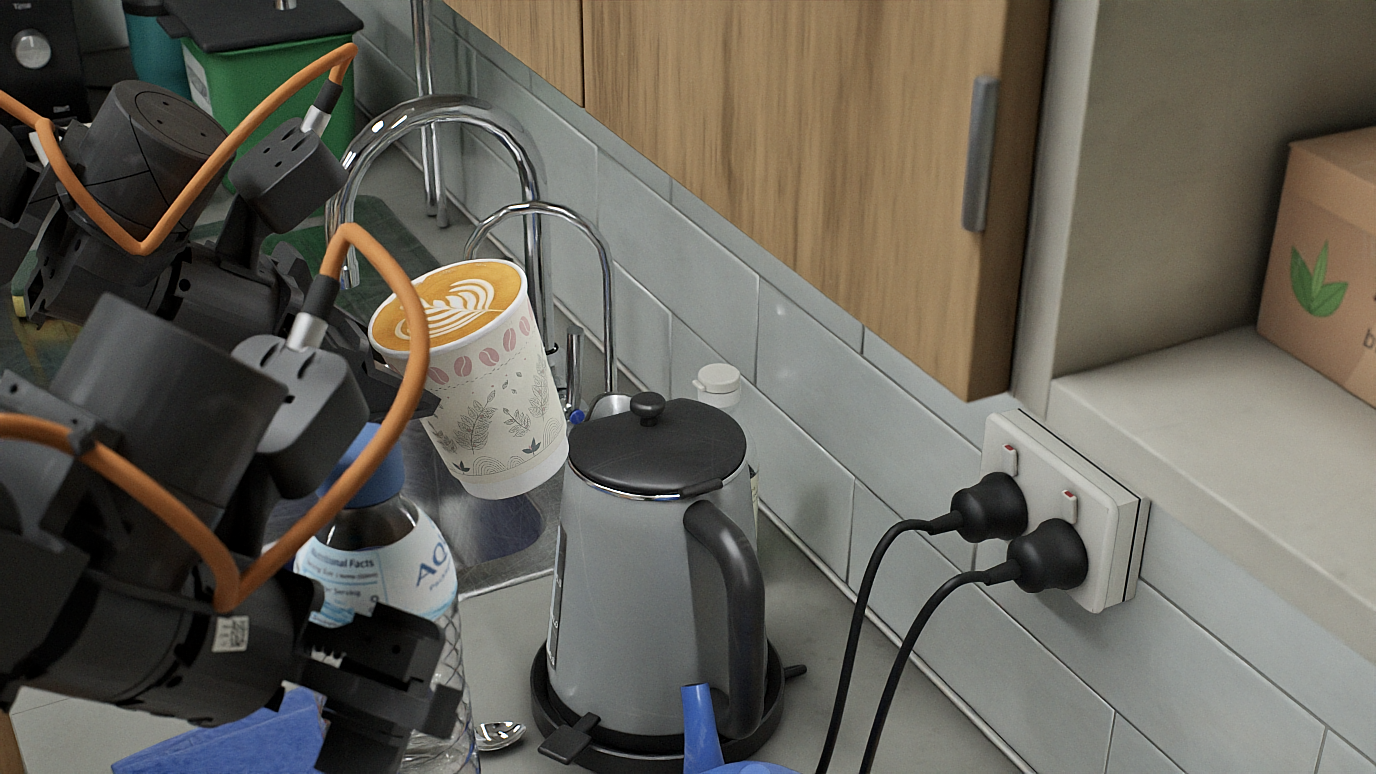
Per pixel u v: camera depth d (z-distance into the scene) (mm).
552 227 1771
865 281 632
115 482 480
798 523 1430
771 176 677
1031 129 550
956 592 1234
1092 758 1131
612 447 1136
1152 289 582
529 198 1458
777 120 663
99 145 789
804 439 1387
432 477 1708
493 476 959
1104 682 1099
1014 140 549
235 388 514
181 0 2037
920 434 1228
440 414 936
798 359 1364
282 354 602
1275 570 503
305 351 601
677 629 1146
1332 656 912
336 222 1382
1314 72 572
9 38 2020
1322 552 494
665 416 1169
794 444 1404
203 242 1921
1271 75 563
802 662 1299
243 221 861
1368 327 557
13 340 1717
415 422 1698
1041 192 560
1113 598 1039
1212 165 569
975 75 545
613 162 1598
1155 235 571
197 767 1186
